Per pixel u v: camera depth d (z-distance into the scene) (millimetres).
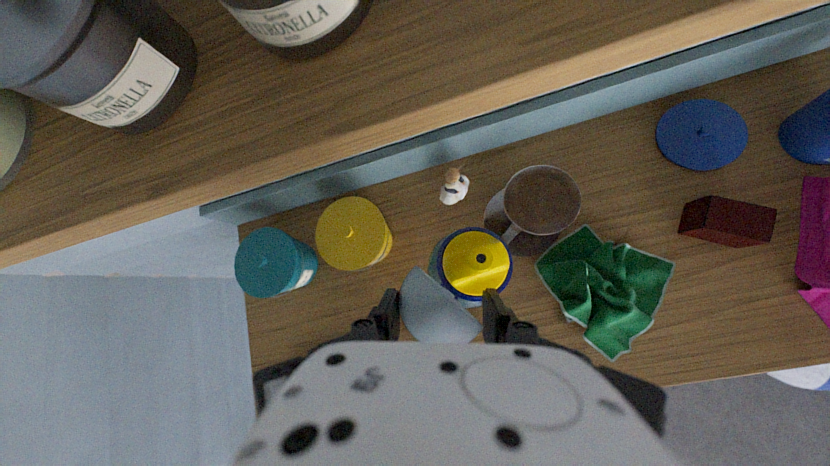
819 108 373
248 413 1182
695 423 1094
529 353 91
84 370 737
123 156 158
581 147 488
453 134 446
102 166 161
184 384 966
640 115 476
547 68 115
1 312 631
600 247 449
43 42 108
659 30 108
